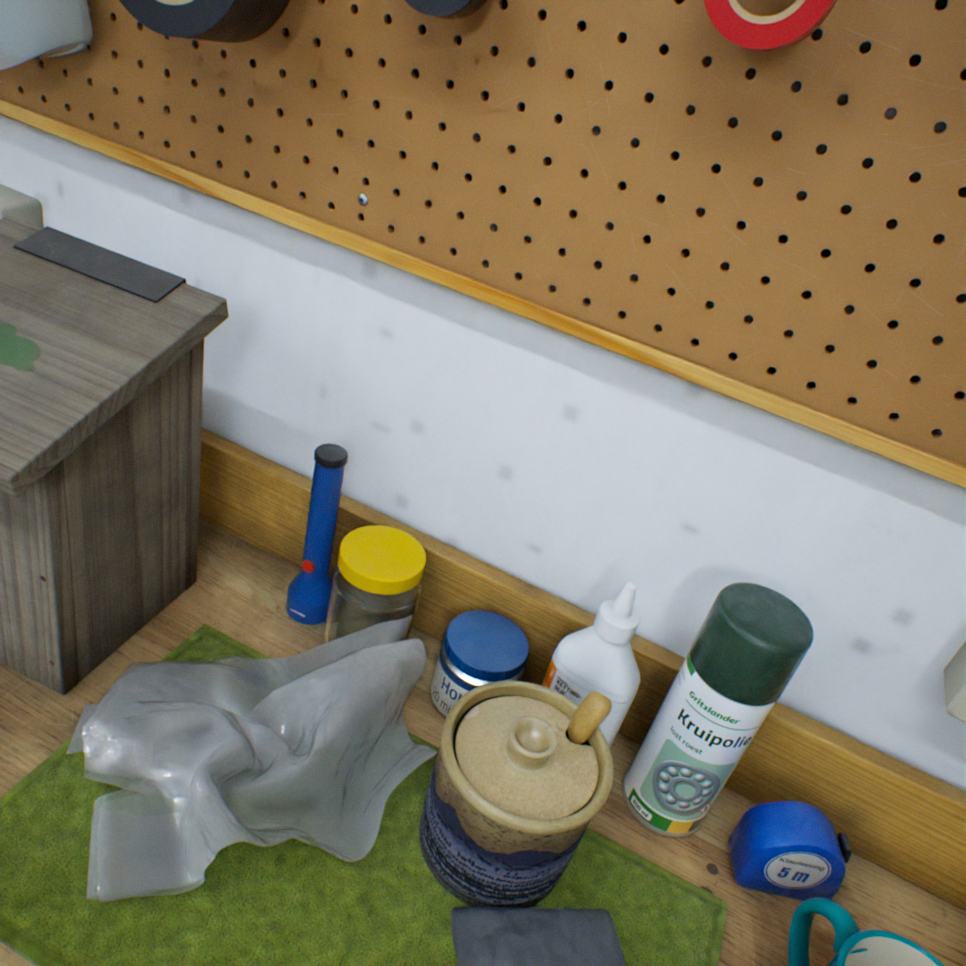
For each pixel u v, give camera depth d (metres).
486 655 0.622
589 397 0.587
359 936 0.492
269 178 0.594
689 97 0.456
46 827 0.506
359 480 0.716
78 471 0.512
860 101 0.423
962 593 0.535
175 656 0.636
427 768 0.602
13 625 0.571
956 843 0.584
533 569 0.677
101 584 0.582
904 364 0.469
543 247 0.530
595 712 0.521
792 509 0.559
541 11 0.473
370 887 0.519
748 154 0.456
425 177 0.543
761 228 0.470
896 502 0.527
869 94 0.421
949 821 0.578
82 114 0.641
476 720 0.526
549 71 0.481
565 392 0.594
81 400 0.478
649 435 0.580
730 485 0.571
